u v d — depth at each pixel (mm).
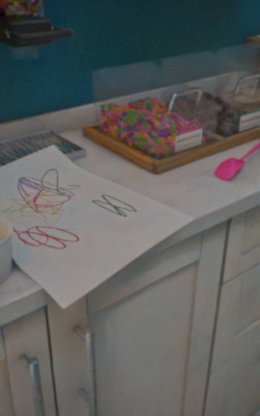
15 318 560
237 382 1114
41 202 746
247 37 1289
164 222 698
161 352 840
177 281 780
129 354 778
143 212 722
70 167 855
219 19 1200
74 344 667
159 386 885
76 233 670
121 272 669
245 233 857
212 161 891
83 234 668
